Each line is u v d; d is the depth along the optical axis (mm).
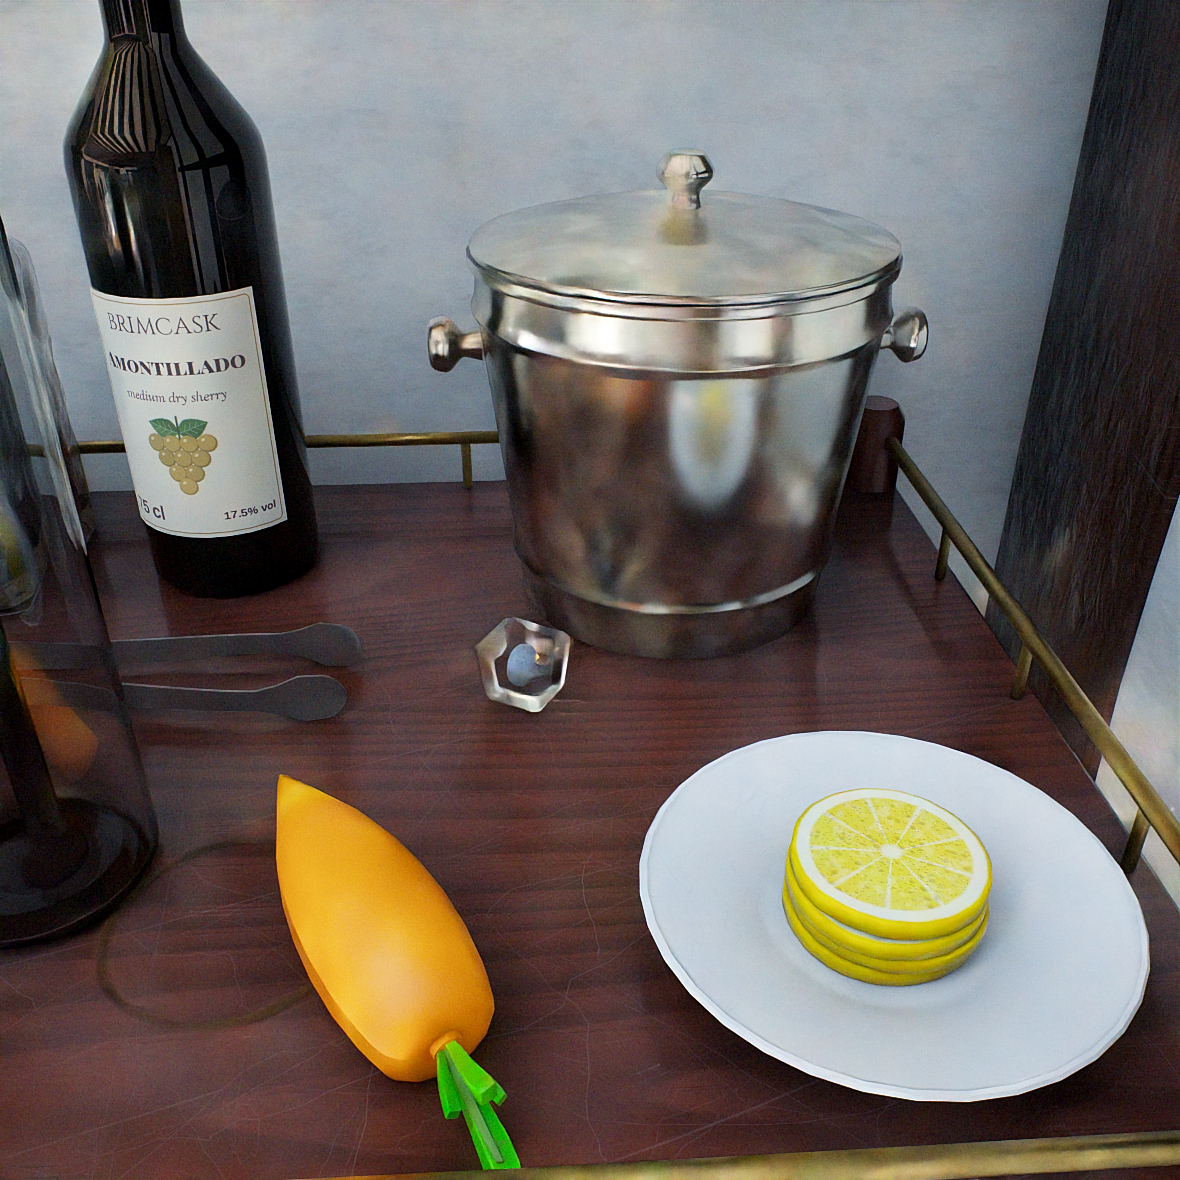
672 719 432
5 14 526
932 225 600
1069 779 401
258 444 481
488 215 585
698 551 434
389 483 614
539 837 376
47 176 563
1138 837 352
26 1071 300
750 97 563
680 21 544
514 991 322
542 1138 283
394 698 444
